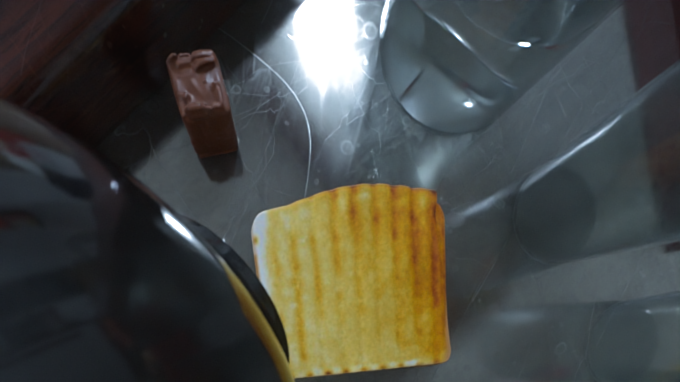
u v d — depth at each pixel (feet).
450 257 0.600
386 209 0.505
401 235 0.515
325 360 0.534
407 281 0.526
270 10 0.510
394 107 0.550
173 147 0.525
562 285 0.631
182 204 0.540
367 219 0.505
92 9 0.383
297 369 0.530
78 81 0.419
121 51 0.428
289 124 0.538
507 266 0.614
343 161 0.555
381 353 0.542
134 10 0.403
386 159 0.562
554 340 0.647
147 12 0.414
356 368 0.540
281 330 0.217
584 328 0.650
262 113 0.531
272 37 0.516
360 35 0.528
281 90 0.529
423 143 0.564
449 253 0.598
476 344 0.631
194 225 0.193
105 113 0.480
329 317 0.522
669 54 0.584
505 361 0.643
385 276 0.521
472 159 0.577
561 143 0.589
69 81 0.412
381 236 0.512
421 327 0.542
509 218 0.600
